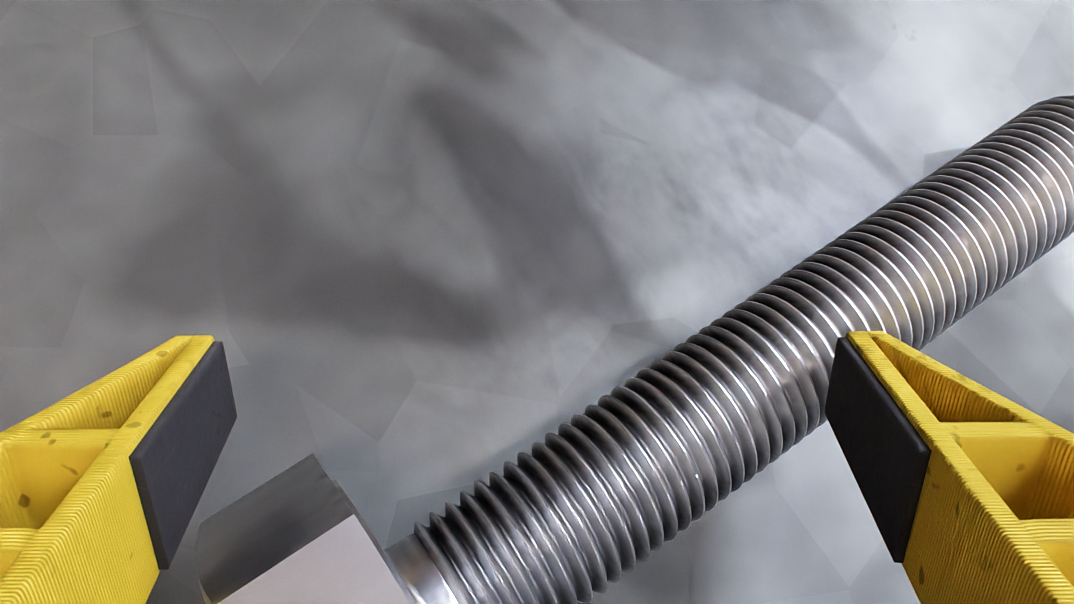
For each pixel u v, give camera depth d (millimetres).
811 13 143
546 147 133
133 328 121
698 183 133
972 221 112
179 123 130
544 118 135
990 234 112
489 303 125
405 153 131
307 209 128
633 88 137
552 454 96
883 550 118
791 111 138
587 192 131
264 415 118
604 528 92
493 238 128
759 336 102
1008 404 82
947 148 137
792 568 117
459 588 87
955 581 72
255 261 125
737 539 117
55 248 123
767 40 141
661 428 97
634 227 130
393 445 118
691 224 131
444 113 134
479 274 126
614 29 140
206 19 136
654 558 116
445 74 136
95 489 70
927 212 112
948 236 111
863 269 108
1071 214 118
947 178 117
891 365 89
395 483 117
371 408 119
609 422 98
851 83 140
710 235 130
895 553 82
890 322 106
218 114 131
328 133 131
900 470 80
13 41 133
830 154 136
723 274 129
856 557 118
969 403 85
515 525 91
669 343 125
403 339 123
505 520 91
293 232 126
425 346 123
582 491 93
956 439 78
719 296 128
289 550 78
